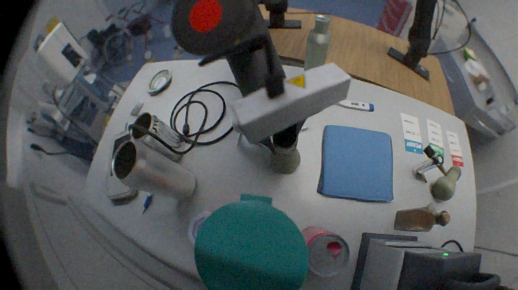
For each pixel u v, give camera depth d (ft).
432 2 0.822
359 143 1.113
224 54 0.279
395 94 1.348
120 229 0.904
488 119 1.648
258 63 0.509
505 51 1.196
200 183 1.061
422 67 1.697
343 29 1.918
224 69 1.414
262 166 1.107
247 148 1.149
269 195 1.045
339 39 1.817
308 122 1.221
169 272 0.776
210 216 0.469
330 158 1.082
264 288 0.401
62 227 0.284
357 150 1.098
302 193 1.052
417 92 1.563
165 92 1.340
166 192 0.779
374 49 1.785
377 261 0.724
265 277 0.413
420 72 1.653
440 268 0.358
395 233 0.956
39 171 0.384
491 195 1.921
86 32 3.539
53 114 1.240
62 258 0.164
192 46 0.295
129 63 5.978
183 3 0.237
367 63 1.672
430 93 1.577
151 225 0.943
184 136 1.123
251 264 0.425
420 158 1.139
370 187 1.019
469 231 0.910
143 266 0.681
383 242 0.735
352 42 1.808
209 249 0.435
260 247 0.443
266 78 0.311
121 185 0.945
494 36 1.364
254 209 0.480
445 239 0.912
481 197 2.200
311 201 1.035
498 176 1.809
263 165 1.110
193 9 0.248
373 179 1.037
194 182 1.022
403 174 1.095
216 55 0.285
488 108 1.567
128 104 1.315
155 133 0.796
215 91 1.297
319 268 0.546
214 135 1.181
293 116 0.396
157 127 0.806
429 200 1.025
